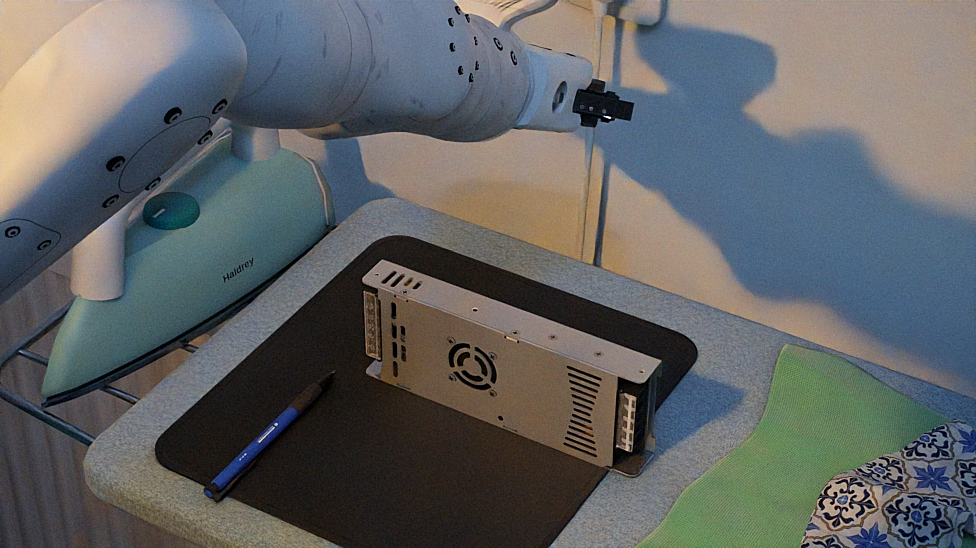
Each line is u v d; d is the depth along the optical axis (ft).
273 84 2.518
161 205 4.423
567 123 3.756
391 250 4.631
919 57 4.068
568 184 4.796
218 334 4.374
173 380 4.232
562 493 3.933
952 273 4.320
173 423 4.103
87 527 6.301
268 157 4.632
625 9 4.362
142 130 1.962
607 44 4.493
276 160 4.627
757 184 4.479
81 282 4.205
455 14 2.989
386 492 3.932
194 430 4.085
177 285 4.360
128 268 4.284
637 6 4.338
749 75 4.326
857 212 4.370
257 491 3.931
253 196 4.525
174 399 4.178
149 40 1.929
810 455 4.037
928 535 3.759
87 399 5.921
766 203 4.495
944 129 4.130
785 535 3.842
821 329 4.611
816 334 4.628
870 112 4.207
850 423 4.123
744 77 4.336
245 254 4.496
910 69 4.095
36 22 1.915
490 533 3.836
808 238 4.484
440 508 3.894
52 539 6.466
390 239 4.668
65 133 1.920
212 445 4.046
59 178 1.950
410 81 2.864
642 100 4.527
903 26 4.048
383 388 4.204
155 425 4.107
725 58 4.336
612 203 4.751
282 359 4.285
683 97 4.458
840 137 4.284
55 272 5.616
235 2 2.421
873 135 4.235
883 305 4.472
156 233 4.370
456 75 2.971
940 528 3.747
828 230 4.441
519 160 4.841
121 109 1.927
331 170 5.231
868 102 4.196
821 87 4.240
